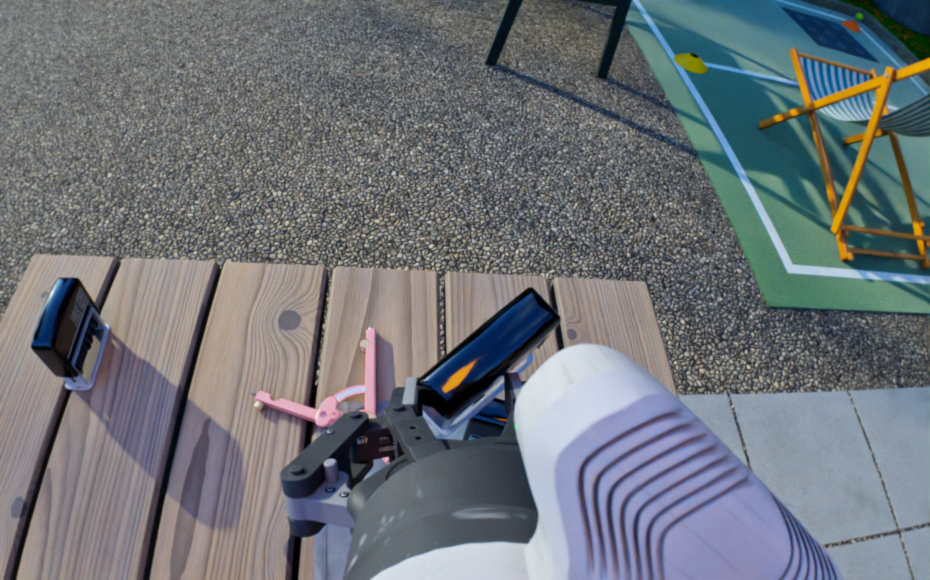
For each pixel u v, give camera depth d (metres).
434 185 1.807
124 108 1.929
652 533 0.086
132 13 2.436
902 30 3.928
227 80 2.091
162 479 0.424
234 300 0.539
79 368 0.447
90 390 0.458
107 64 2.122
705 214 1.881
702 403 1.396
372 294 0.562
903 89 3.024
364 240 1.625
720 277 1.695
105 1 2.522
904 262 1.872
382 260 1.585
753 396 1.426
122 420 0.445
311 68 2.191
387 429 0.229
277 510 0.419
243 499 0.420
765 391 1.441
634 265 1.683
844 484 1.275
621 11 2.127
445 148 1.935
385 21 2.519
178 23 2.381
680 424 0.084
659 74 2.487
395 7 2.630
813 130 1.959
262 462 0.442
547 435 0.084
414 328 0.542
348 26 2.455
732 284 1.683
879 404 1.446
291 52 2.263
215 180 1.722
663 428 0.082
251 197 1.689
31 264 0.535
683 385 1.428
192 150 1.805
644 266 1.685
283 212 1.662
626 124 2.175
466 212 1.744
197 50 2.228
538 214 1.775
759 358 1.510
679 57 2.603
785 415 1.396
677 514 0.084
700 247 1.771
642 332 0.569
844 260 1.810
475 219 1.728
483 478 0.131
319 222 1.652
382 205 1.724
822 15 3.646
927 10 3.882
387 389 0.498
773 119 2.191
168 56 2.184
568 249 1.692
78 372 0.441
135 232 1.552
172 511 0.405
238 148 1.831
